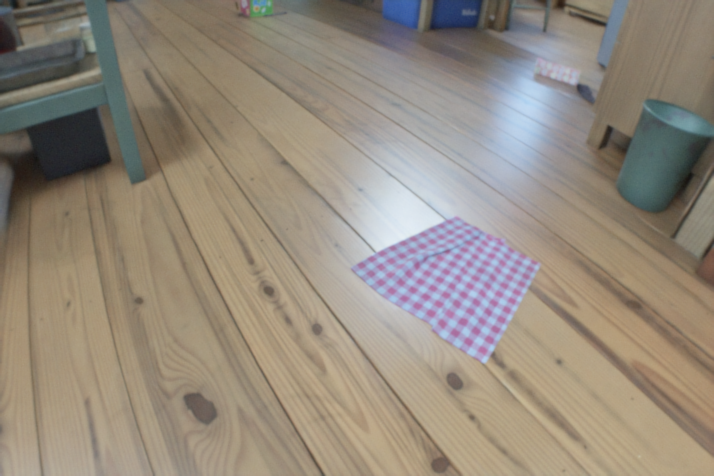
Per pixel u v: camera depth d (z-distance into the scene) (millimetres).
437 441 502
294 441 493
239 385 546
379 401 543
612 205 943
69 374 525
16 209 801
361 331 629
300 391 547
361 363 587
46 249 712
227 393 535
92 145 905
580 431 511
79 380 521
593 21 3394
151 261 710
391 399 546
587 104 1484
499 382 577
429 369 584
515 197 932
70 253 710
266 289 681
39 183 880
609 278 746
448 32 2157
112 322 603
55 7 1480
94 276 672
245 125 1123
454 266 746
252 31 1951
